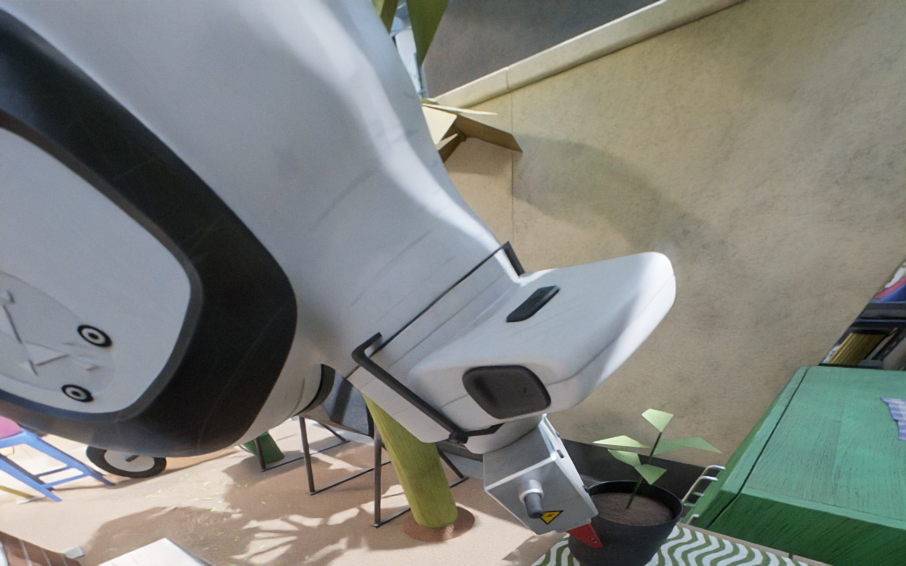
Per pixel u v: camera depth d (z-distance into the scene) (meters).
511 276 0.106
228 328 0.082
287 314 0.088
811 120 0.623
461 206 0.092
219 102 0.062
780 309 0.838
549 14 0.732
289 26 0.059
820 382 0.610
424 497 1.272
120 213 0.064
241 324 0.083
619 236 0.902
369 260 0.086
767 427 0.458
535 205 0.952
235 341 0.085
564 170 0.862
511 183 0.944
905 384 0.577
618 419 1.329
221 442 0.113
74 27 0.055
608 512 0.240
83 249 0.065
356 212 0.079
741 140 0.682
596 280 0.090
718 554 0.291
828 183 0.664
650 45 0.657
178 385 0.086
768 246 0.770
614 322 0.081
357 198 0.077
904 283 1.378
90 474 1.915
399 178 0.079
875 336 1.605
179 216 0.067
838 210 0.681
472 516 1.560
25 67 0.053
